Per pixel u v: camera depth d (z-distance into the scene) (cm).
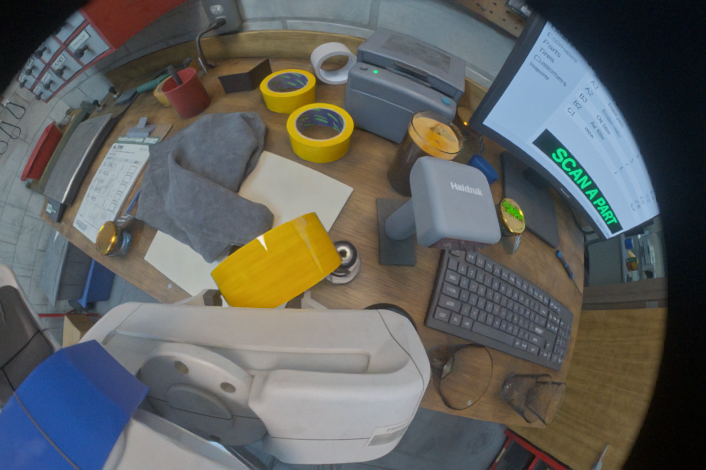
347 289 32.7
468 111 27.2
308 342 10.4
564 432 48.3
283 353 10.0
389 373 7.3
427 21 15.9
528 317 28.1
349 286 32.7
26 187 48.2
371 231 33.0
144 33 22.4
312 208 33.3
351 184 33.6
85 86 38.4
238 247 32.4
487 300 29.2
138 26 11.7
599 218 15.8
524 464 73.9
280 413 6.9
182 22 22.7
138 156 36.9
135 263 35.4
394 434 7.5
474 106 30.3
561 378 27.8
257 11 22.5
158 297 34.6
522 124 15.8
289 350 10.1
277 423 7.1
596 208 15.1
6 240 44.9
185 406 8.1
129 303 13.5
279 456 8.3
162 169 33.2
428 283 32.0
